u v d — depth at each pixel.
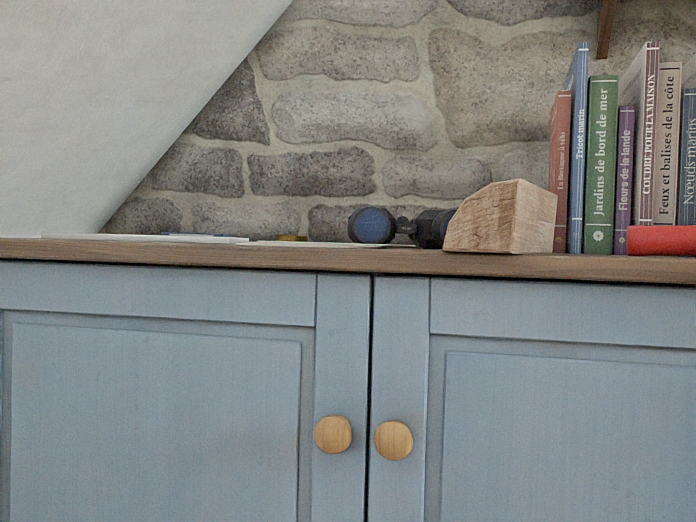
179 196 1.135
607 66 0.970
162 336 0.696
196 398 0.688
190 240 0.800
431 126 1.032
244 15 1.005
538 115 0.995
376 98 1.051
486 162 1.014
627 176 0.767
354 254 0.627
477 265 0.600
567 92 0.777
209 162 1.120
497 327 0.613
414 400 0.632
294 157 1.085
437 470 0.636
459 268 0.604
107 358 0.711
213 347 0.682
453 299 0.621
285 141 1.088
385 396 0.639
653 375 0.585
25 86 0.772
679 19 0.946
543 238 0.692
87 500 0.722
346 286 0.645
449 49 1.023
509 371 0.614
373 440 0.642
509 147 1.006
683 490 0.582
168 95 1.013
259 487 0.674
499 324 0.612
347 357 0.646
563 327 0.599
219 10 0.947
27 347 0.734
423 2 1.030
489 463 0.620
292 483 0.666
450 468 0.629
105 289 0.707
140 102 0.971
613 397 0.593
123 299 0.702
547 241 0.714
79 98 0.861
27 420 0.737
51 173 0.937
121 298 0.703
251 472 0.676
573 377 0.601
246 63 1.101
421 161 1.037
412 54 1.036
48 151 0.895
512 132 1.004
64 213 1.043
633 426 0.590
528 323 0.606
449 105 1.025
